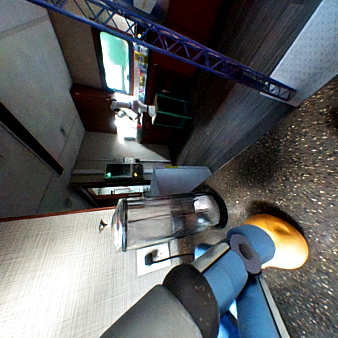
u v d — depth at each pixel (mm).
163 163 2867
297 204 159
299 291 157
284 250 131
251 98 1092
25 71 1148
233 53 1284
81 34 1656
